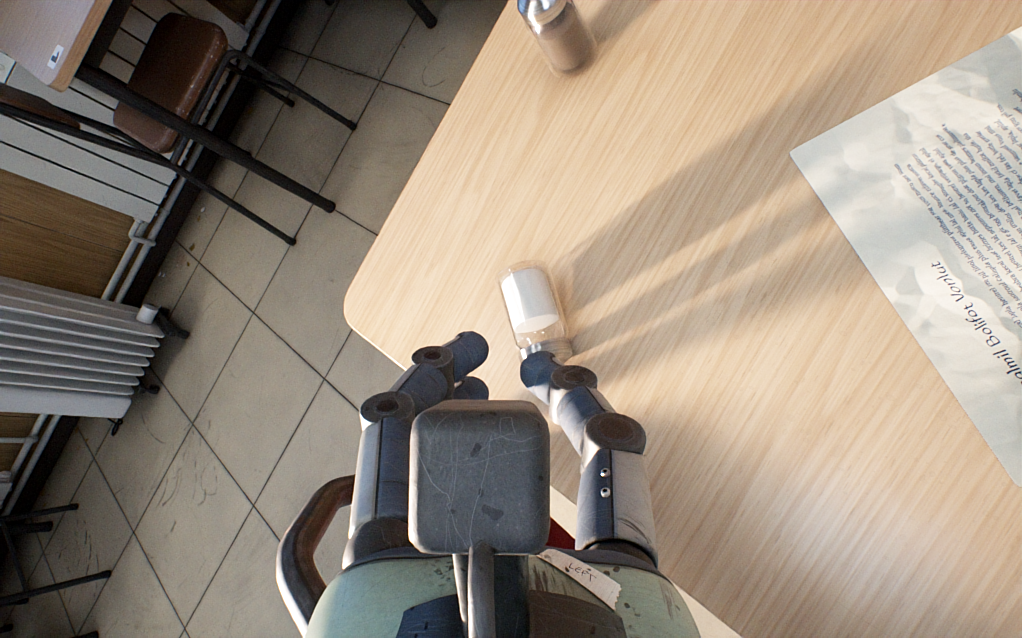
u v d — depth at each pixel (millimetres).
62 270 1894
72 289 1945
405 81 1658
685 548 306
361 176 1657
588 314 369
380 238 487
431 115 1566
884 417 275
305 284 1671
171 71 1402
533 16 364
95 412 1791
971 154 282
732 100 353
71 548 1984
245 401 1685
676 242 350
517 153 432
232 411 1705
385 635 98
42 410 1665
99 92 1648
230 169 2042
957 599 246
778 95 339
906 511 262
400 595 104
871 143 306
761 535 289
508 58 460
